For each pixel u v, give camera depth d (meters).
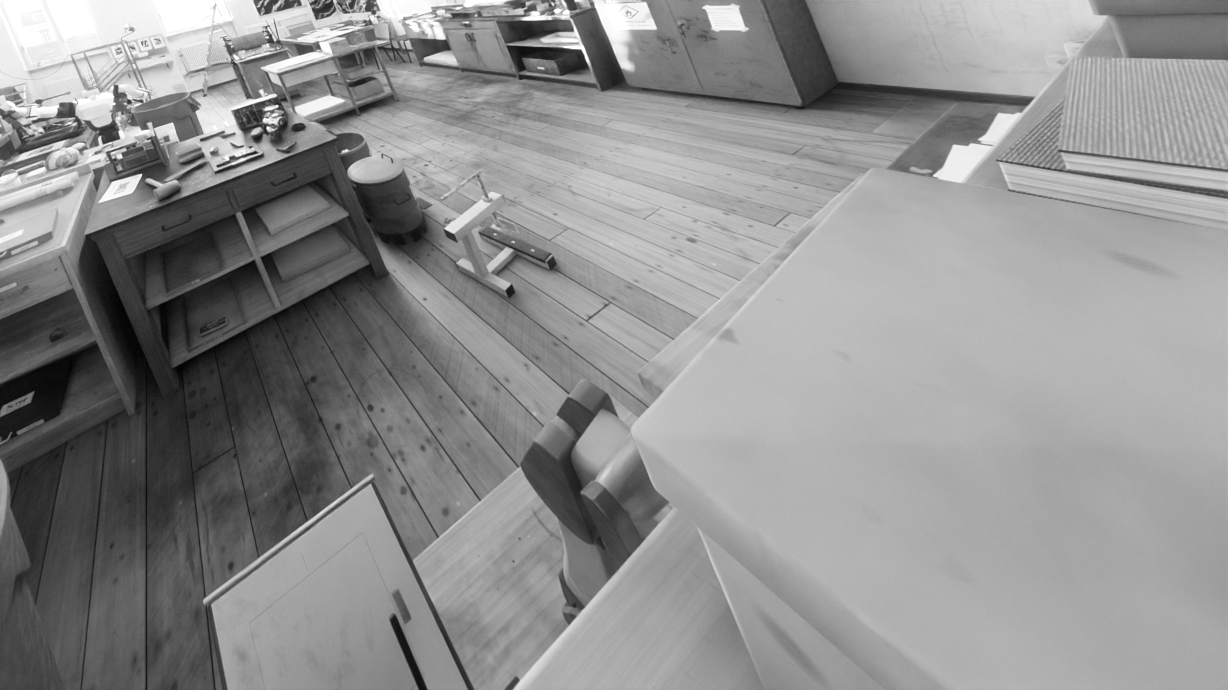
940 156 1.178
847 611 0.076
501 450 1.117
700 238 1.660
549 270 1.677
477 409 1.231
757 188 1.861
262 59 5.330
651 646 0.121
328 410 1.330
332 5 8.474
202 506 1.150
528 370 1.308
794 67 2.372
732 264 1.511
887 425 0.099
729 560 0.101
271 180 1.747
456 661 0.408
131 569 1.051
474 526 0.568
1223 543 0.073
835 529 0.085
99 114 2.942
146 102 4.398
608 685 0.116
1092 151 0.216
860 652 0.077
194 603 0.963
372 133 3.579
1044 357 0.104
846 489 0.090
